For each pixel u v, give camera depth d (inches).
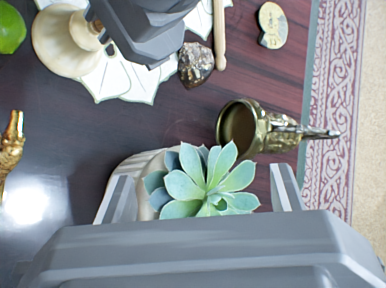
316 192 67.79
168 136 25.66
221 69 27.51
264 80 30.05
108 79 23.82
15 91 21.25
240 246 6.31
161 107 25.53
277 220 6.69
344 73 73.17
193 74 25.77
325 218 6.64
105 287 6.06
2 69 21.01
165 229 6.75
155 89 25.35
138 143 24.58
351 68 74.21
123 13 15.43
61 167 22.18
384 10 80.49
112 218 7.94
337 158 70.91
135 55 16.21
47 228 21.64
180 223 6.83
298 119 31.58
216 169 20.01
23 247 21.00
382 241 75.94
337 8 73.18
